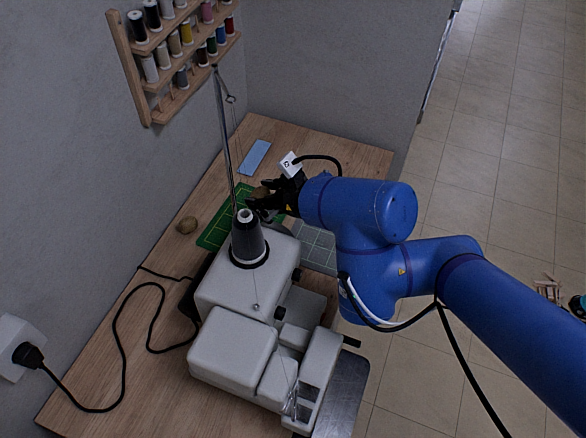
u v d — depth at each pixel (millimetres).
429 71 1169
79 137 809
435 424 1616
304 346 916
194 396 941
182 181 1237
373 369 1734
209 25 1040
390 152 1380
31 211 756
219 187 1289
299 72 1330
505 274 631
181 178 1226
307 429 777
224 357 739
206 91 1207
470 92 2768
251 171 1320
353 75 1267
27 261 782
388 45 1158
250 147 1388
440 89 2783
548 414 1638
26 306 813
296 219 1219
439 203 2234
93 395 940
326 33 1200
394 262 749
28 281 799
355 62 1233
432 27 1080
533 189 2295
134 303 1068
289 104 1440
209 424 908
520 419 1628
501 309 559
